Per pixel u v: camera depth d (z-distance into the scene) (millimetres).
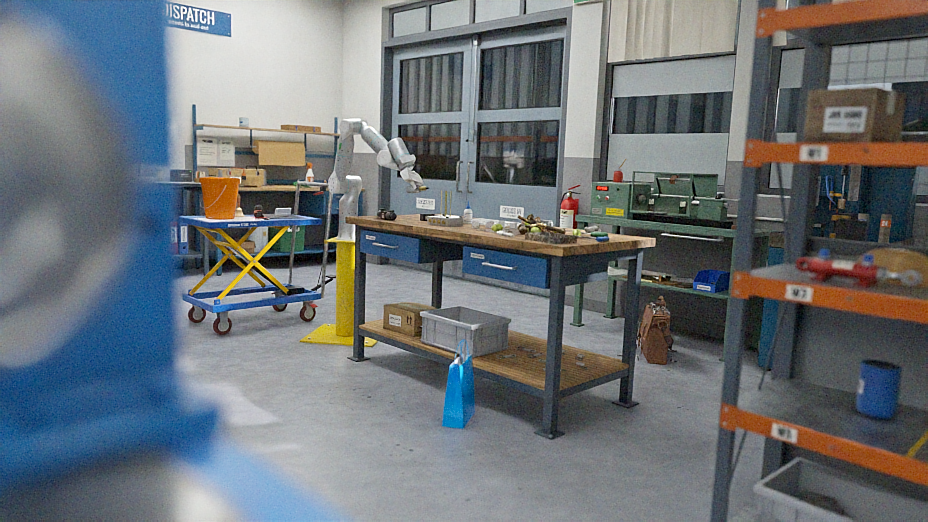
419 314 3785
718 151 4952
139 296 490
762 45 1721
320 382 3603
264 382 3569
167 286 503
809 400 1932
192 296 4759
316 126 7615
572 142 5732
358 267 3955
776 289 1736
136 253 485
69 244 281
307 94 7786
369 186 7844
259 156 7212
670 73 5183
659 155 5296
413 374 3801
